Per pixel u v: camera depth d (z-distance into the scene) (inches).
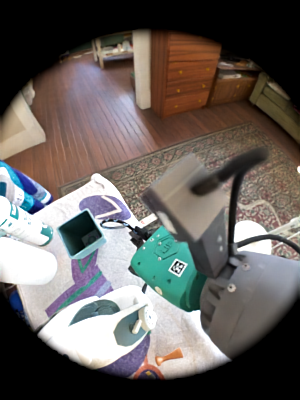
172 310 13.50
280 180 63.55
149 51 60.05
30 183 37.58
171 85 63.56
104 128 76.53
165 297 6.42
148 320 7.58
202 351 11.81
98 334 6.25
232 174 2.69
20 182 34.21
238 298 3.98
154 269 7.24
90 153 68.77
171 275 6.58
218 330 4.10
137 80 72.26
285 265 4.06
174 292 6.01
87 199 18.58
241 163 2.40
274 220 55.02
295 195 60.23
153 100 78.60
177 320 13.14
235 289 4.20
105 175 63.06
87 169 64.68
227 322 3.91
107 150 69.61
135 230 11.60
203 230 3.44
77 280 14.58
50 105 88.20
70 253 12.66
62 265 15.17
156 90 71.26
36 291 13.87
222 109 86.33
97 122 78.81
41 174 63.55
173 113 80.70
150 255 8.03
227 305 4.11
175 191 3.42
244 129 78.20
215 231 3.96
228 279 4.75
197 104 78.93
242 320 3.61
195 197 3.56
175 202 3.36
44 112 84.83
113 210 17.72
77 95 92.40
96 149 69.90
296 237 51.90
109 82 99.74
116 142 71.95
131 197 58.64
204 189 3.28
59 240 16.32
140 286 14.49
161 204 3.31
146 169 64.67
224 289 4.44
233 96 83.91
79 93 93.56
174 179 3.48
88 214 14.79
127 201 57.86
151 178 62.66
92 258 15.58
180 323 13.00
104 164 65.95
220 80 71.59
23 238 12.93
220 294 4.45
